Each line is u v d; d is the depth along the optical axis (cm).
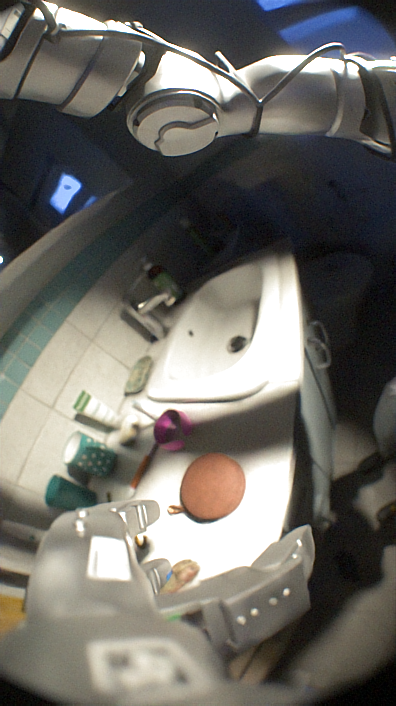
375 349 89.9
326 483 50.1
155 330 61.5
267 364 31.4
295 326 33.8
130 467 37.8
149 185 81.9
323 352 69.5
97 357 53.1
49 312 45.1
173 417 38.9
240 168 86.7
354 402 84.3
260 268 50.6
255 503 20.6
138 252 69.8
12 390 35.8
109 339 56.7
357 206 77.4
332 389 79.5
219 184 97.6
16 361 37.6
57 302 46.9
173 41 33.6
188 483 24.9
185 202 99.7
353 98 5.0
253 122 9.5
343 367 99.1
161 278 65.9
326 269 88.6
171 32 28.9
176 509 26.0
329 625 23.9
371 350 91.5
